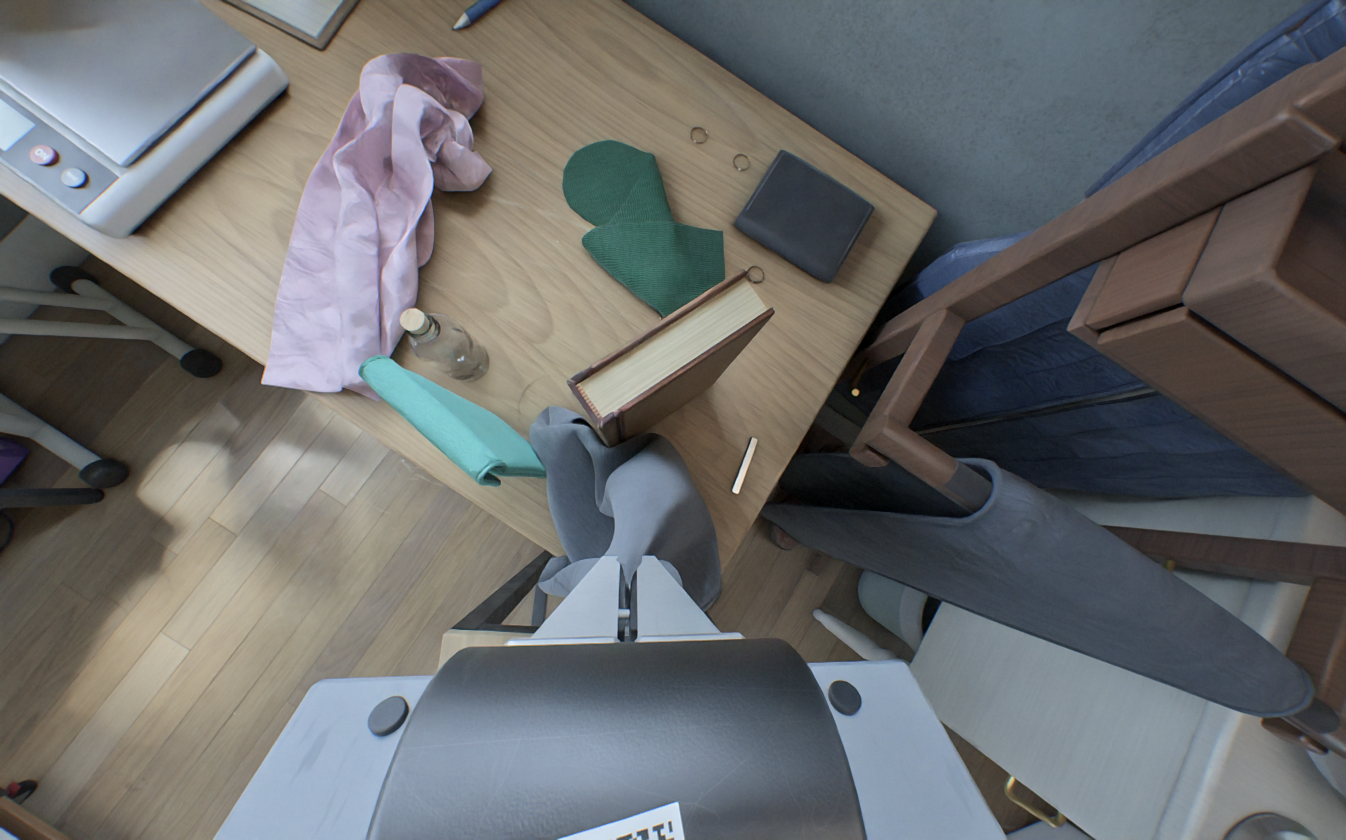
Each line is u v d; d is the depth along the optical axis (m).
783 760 0.055
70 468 0.999
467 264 0.388
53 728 0.935
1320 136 0.160
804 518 0.594
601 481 0.318
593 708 0.059
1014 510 0.277
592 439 0.319
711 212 0.416
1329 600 0.343
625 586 0.128
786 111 0.437
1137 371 0.231
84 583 0.974
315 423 1.059
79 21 0.342
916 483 0.398
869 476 0.468
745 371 0.399
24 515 0.979
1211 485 0.445
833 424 1.108
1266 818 0.366
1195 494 0.472
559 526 0.339
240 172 0.380
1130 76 0.301
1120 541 0.287
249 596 1.000
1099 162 0.352
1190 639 0.277
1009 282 0.282
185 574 0.994
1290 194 0.168
